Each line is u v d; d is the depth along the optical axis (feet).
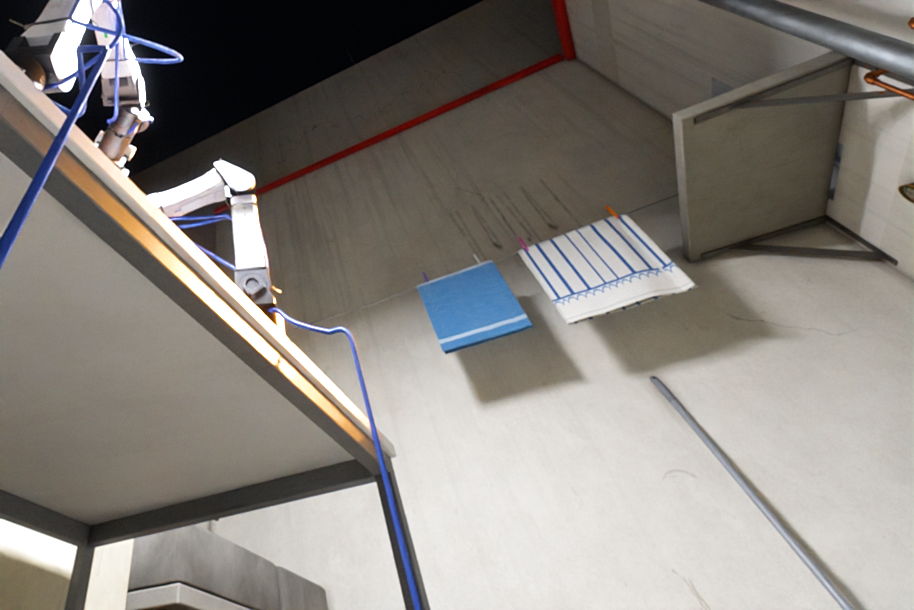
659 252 5.691
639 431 5.396
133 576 4.074
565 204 7.822
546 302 6.887
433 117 11.030
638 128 8.136
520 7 13.220
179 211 3.319
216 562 4.322
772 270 5.823
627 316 6.252
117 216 1.522
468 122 10.333
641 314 6.189
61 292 1.876
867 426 4.593
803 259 5.747
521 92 10.165
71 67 1.825
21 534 3.277
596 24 8.646
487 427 6.164
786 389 5.045
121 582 3.769
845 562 4.125
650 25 7.209
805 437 4.742
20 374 2.225
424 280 8.143
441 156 10.019
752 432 4.948
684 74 7.025
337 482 2.806
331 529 6.236
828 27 3.944
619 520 4.983
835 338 5.130
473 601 5.103
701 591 4.400
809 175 5.435
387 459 2.766
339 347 8.056
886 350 4.881
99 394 2.347
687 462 5.032
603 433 5.541
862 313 5.161
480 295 6.440
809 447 4.683
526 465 5.689
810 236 5.872
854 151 5.042
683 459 5.062
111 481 2.980
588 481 5.315
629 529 4.902
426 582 5.401
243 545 6.633
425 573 5.459
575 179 8.054
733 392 5.233
